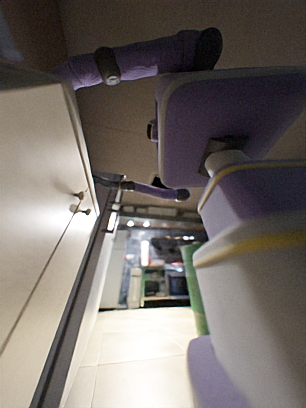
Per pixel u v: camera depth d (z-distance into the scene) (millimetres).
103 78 411
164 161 442
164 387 637
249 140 357
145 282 3097
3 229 154
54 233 274
